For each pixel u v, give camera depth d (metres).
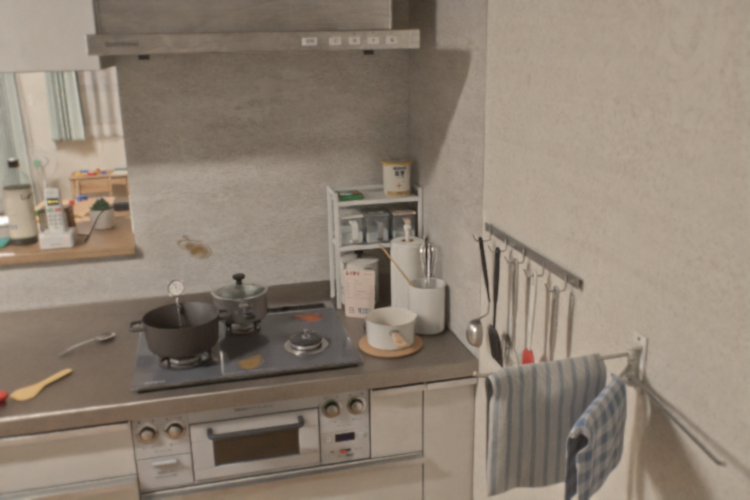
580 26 1.305
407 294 2.234
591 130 1.299
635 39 1.148
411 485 2.034
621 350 1.263
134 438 1.799
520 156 1.595
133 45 1.583
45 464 1.762
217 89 2.224
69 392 1.816
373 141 2.386
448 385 1.949
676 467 1.137
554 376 1.152
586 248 1.350
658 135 1.111
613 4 1.199
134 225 2.273
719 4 0.961
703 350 1.051
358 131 2.365
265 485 1.896
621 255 1.238
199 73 2.199
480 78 1.771
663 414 1.159
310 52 2.262
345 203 2.255
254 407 1.854
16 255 2.188
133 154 2.216
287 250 2.414
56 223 2.249
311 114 2.314
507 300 1.731
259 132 2.289
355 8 1.924
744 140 0.937
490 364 1.874
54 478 1.777
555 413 1.166
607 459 1.090
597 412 1.049
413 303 2.119
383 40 1.711
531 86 1.514
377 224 2.281
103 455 1.791
